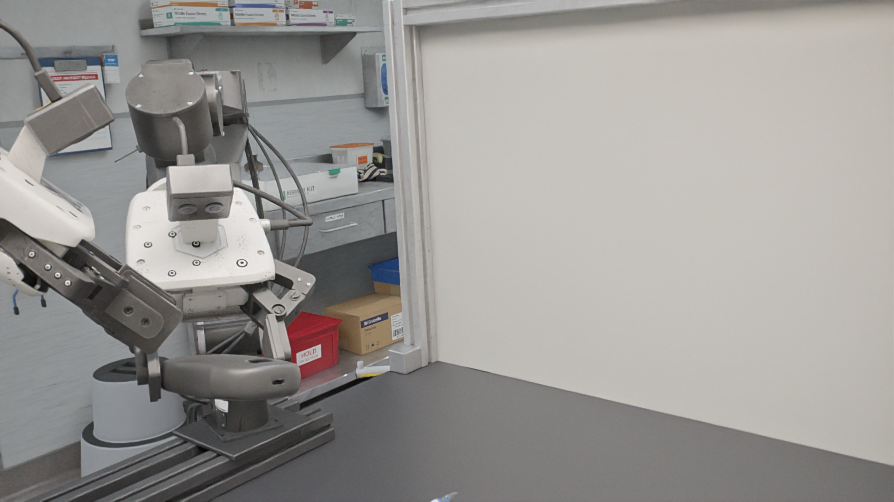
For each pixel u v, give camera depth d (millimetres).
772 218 1020
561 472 1012
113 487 963
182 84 643
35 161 470
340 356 3369
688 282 1105
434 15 1233
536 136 1210
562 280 1229
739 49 1005
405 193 1350
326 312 3466
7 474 2827
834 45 939
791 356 1038
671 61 1061
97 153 2967
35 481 2903
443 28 1277
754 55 996
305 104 3670
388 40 1298
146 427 2764
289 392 533
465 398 1252
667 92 1073
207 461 1007
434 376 1347
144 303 501
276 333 584
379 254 4118
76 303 479
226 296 615
